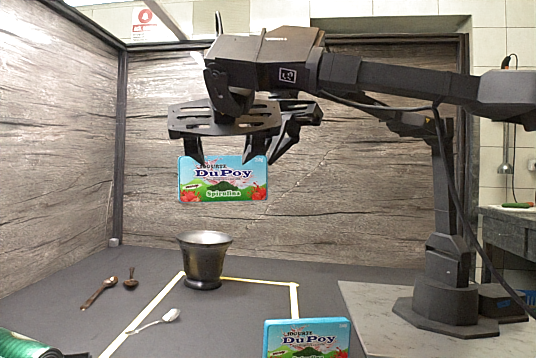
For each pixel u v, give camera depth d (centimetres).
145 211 139.8
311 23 248.4
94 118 124.8
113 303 84.5
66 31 106.8
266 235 128.6
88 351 62.8
